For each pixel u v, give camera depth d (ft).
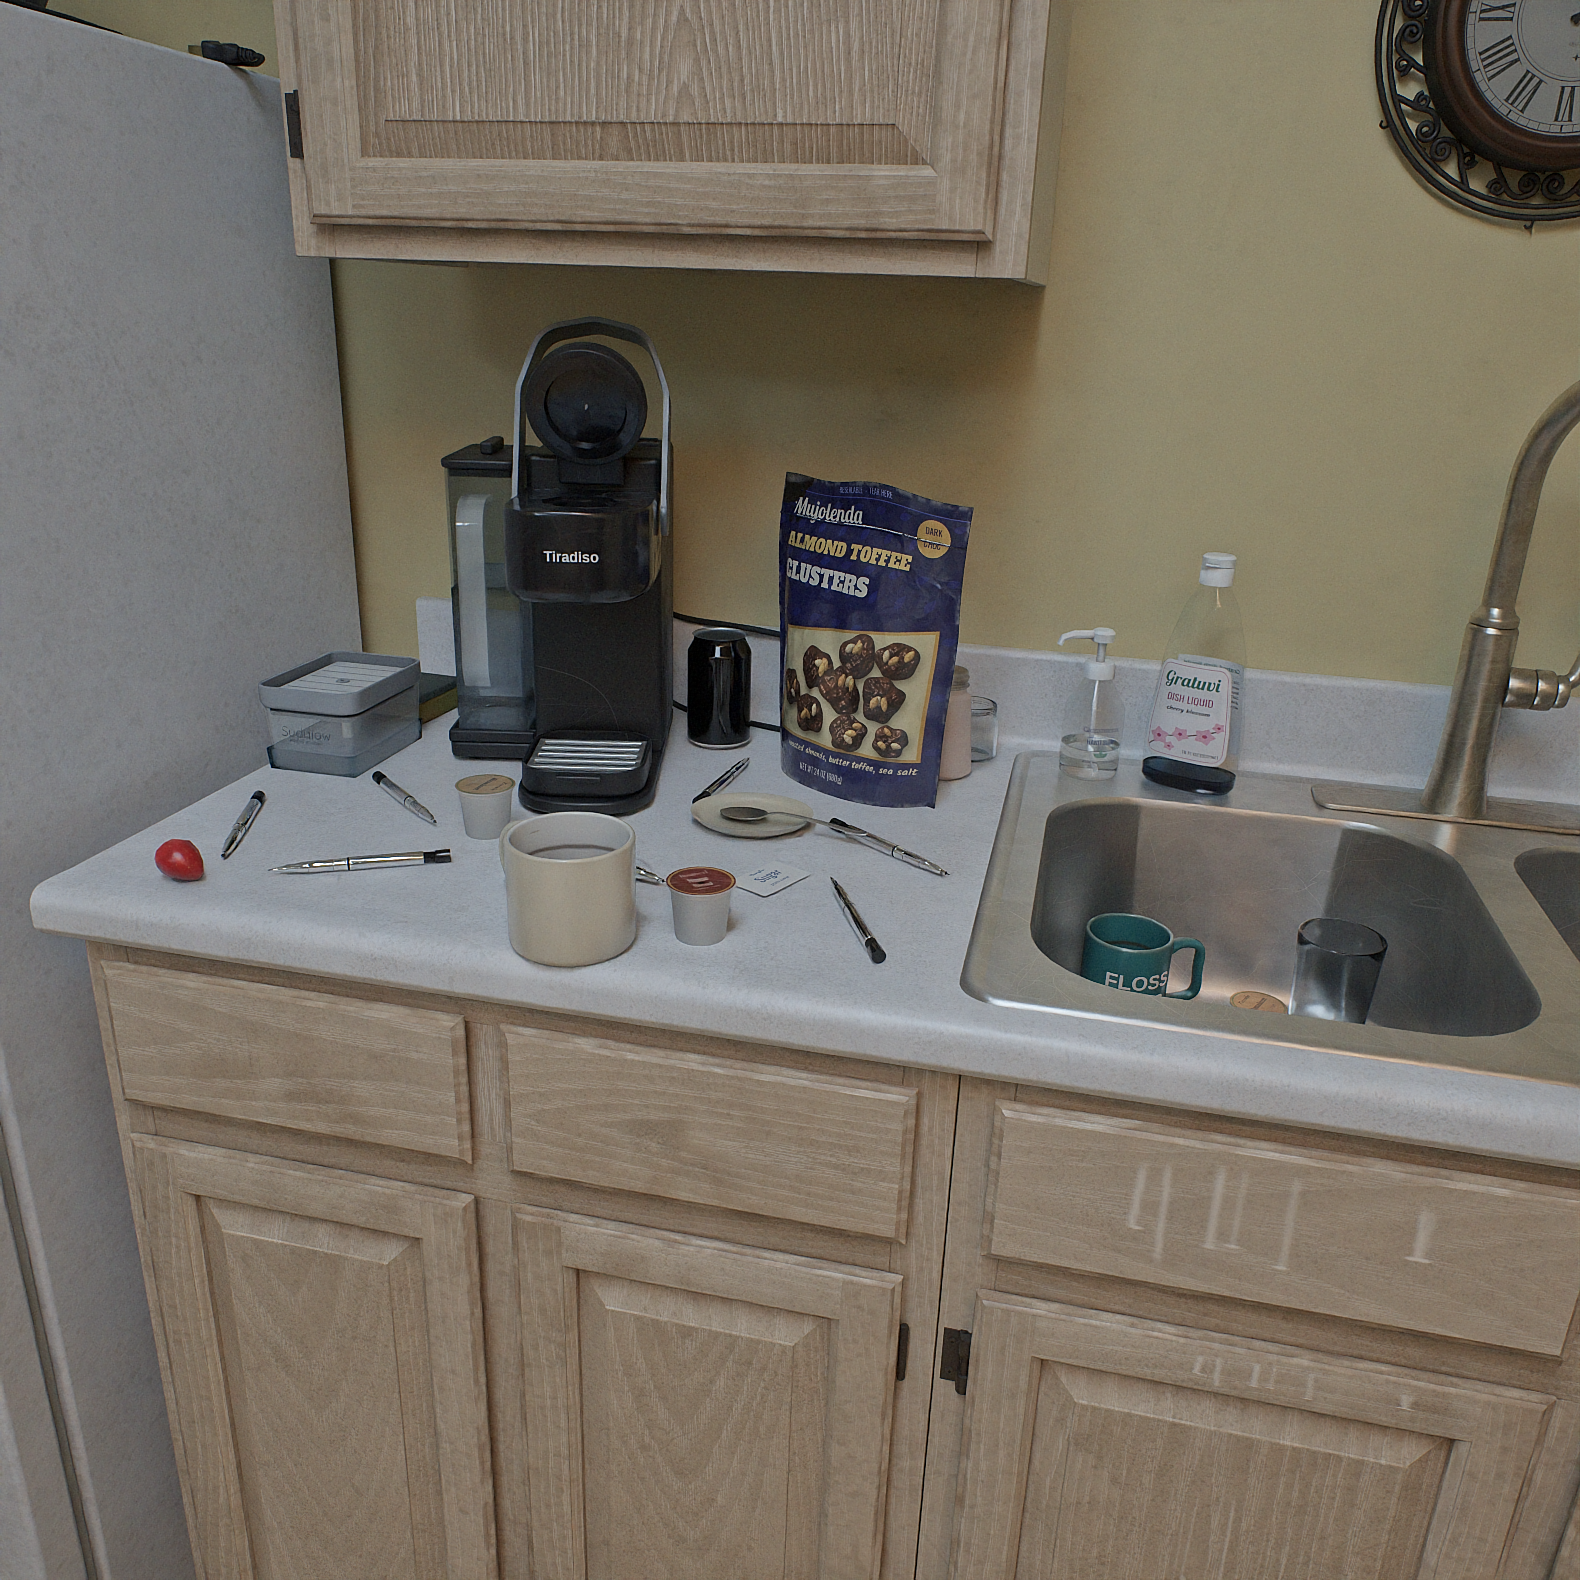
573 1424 3.504
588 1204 3.313
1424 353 4.017
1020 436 4.368
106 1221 3.994
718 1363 3.306
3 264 3.241
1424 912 3.902
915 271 3.334
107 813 3.804
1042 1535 3.277
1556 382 3.962
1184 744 4.159
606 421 3.795
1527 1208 2.672
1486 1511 2.931
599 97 3.304
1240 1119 2.821
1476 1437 2.873
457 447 4.833
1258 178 3.961
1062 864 4.150
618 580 3.613
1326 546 4.266
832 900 3.391
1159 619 4.465
